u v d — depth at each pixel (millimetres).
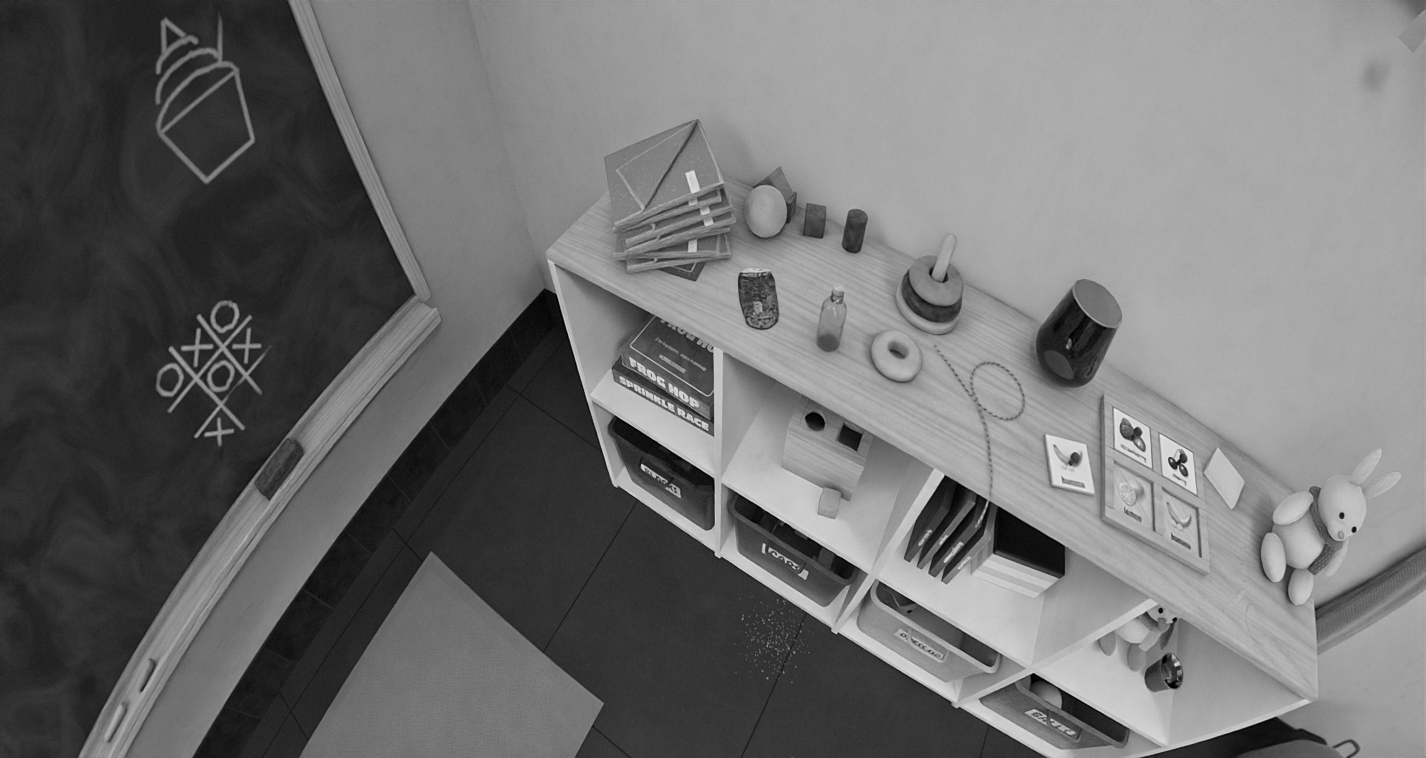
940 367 758
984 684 1052
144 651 745
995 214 754
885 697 1242
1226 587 552
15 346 396
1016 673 915
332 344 1075
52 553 517
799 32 743
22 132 315
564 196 1373
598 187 1270
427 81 1057
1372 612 545
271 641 1134
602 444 1370
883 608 1069
